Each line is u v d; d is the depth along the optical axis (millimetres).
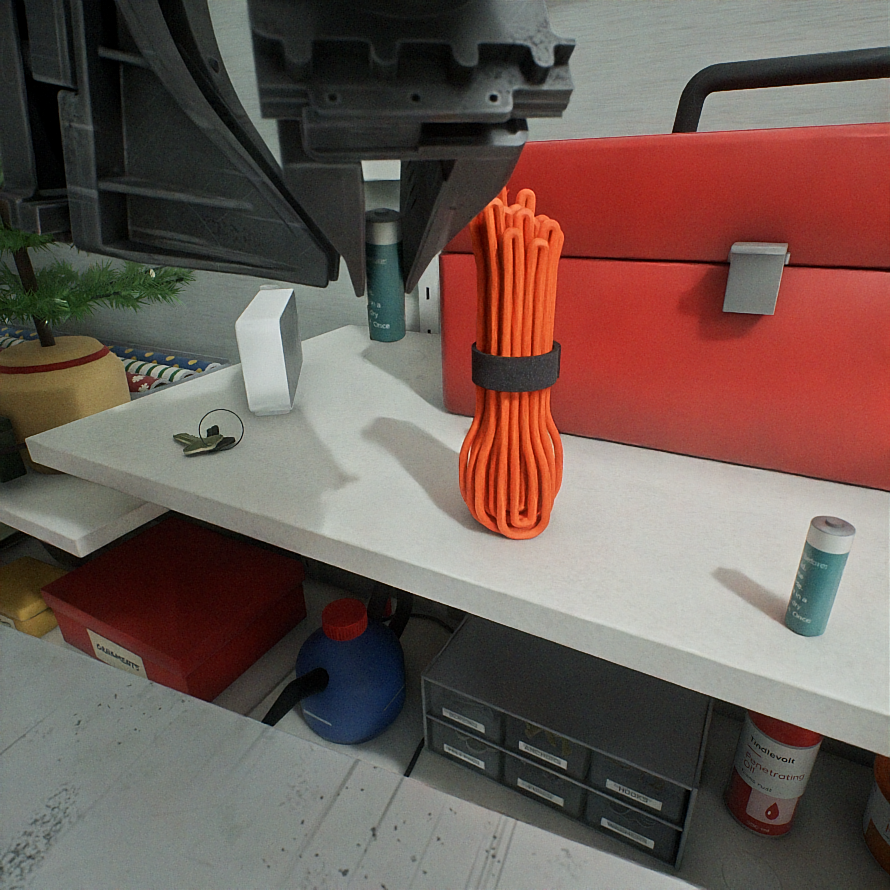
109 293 546
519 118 163
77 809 178
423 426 451
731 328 346
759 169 311
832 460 346
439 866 161
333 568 1002
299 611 911
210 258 218
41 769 191
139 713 210
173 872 161
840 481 350
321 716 673
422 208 195
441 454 404
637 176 340
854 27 445
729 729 698
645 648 244
